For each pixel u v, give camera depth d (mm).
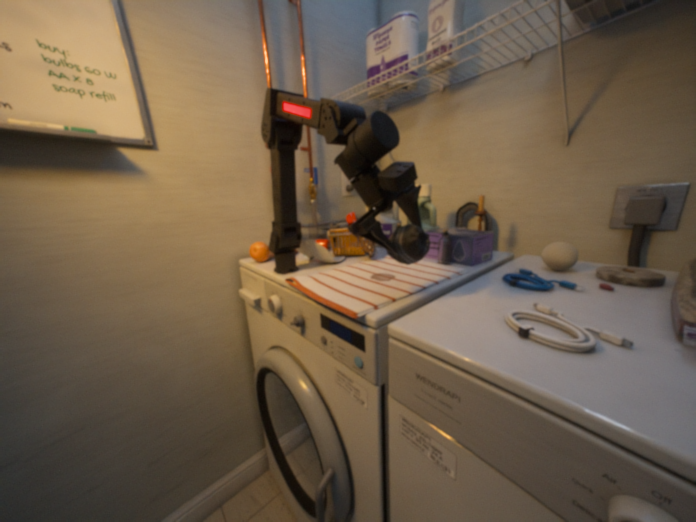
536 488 312
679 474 230
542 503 317
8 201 648
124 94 736
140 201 793
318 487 598
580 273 662
